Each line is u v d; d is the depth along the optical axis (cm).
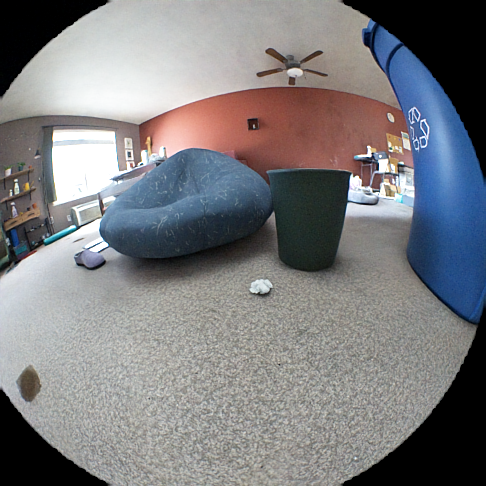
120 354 21.9
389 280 29.0
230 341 25.5
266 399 14.7
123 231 43.2
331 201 32.0
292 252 42.6
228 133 313.3
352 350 17.6
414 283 23.4
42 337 18.7
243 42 104.1
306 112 246.3
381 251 43.2
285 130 278.3
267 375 18.3
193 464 5.5
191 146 346.1
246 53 131.3
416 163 21.3
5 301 23.0
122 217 46.6
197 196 46.4
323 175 29.6
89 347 21.7
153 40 74.1
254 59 146.7
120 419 10.0
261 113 275.7
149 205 70.9
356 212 98.5
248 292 37.8
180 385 17.6
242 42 104.2
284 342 23.5
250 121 289.9
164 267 54.1
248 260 52.7
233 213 45.9
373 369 12.5
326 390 13.3
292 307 30.9
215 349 24.1
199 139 334.6
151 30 53.5
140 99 223.7
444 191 10.8
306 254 39.9
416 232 26.8
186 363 21.5
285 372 18.2
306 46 89.5
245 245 64.4
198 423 11.9
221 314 32.1
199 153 78.5
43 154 125.7
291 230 40.1
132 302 37.0
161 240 41.5
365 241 53.0
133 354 22.4
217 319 30.8
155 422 11.2
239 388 17.0
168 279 46.7
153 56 108.5
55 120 122.3
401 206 119.3
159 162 169.0
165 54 111.9
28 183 113.1
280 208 40.9
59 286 43.4
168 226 41.0
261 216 51.9
